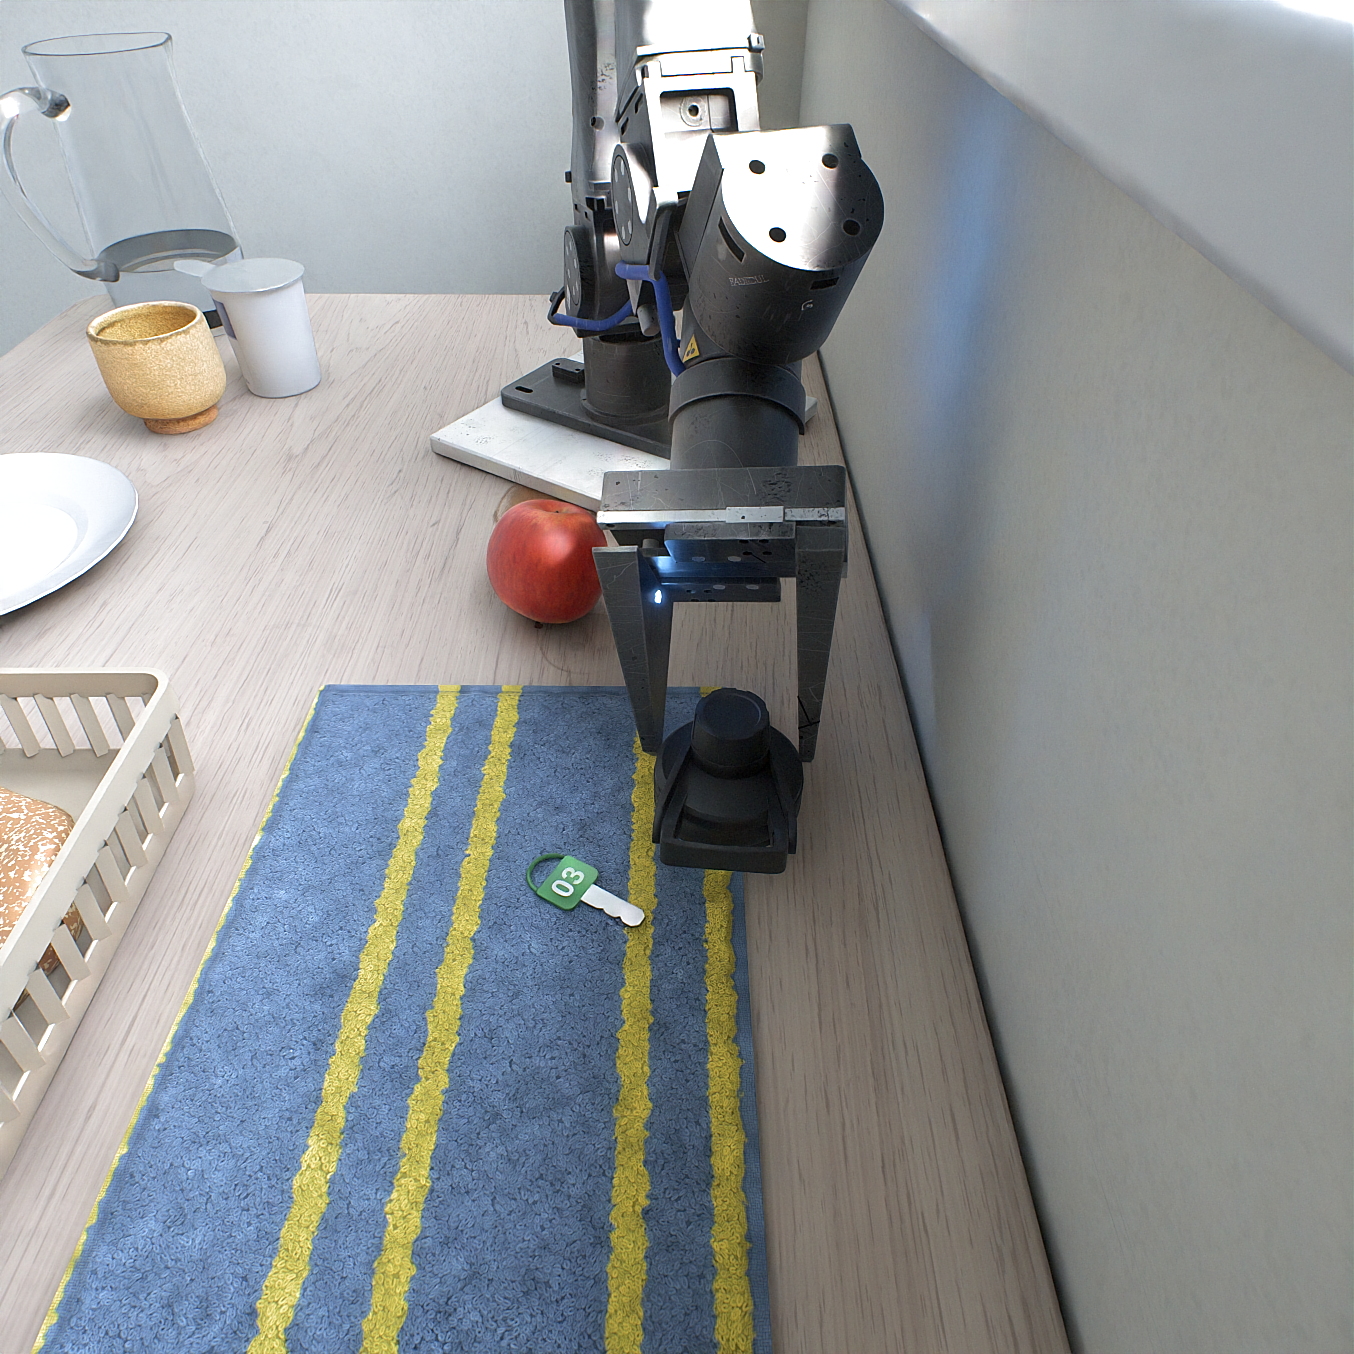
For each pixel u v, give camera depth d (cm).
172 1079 31.9
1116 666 25.1
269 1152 30.1
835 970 35.4
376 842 39.4
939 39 25.3
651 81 38.7
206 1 89.7
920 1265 28.1
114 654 49.2
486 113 95.8
